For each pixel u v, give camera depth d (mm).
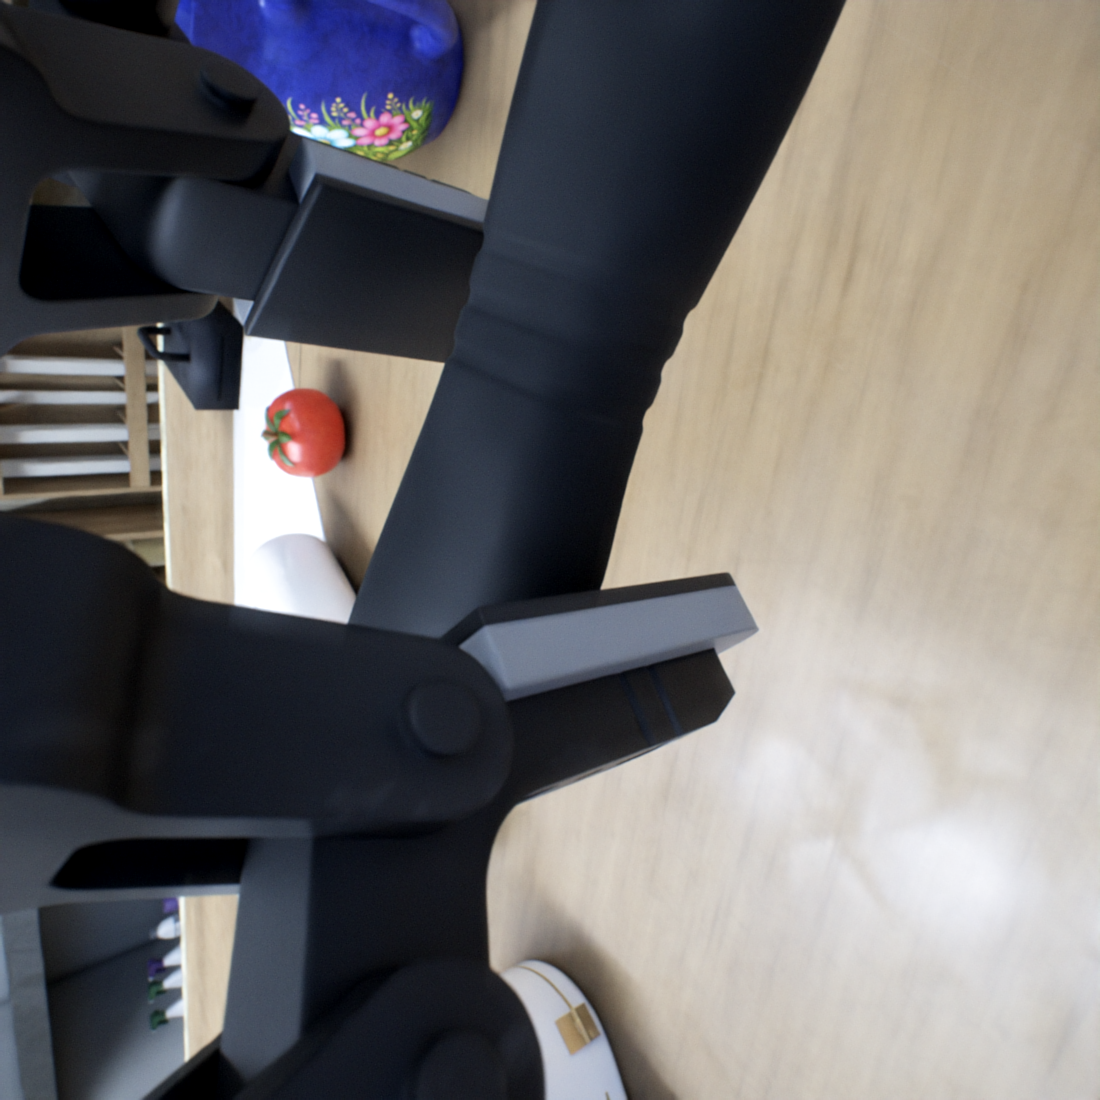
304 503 550
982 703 190
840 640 220
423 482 84
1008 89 173
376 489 455
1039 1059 189
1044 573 176
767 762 245
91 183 75
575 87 71
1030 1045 190
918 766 205
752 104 67
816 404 219
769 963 253
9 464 2448
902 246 195
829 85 206
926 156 188
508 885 381
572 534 79
